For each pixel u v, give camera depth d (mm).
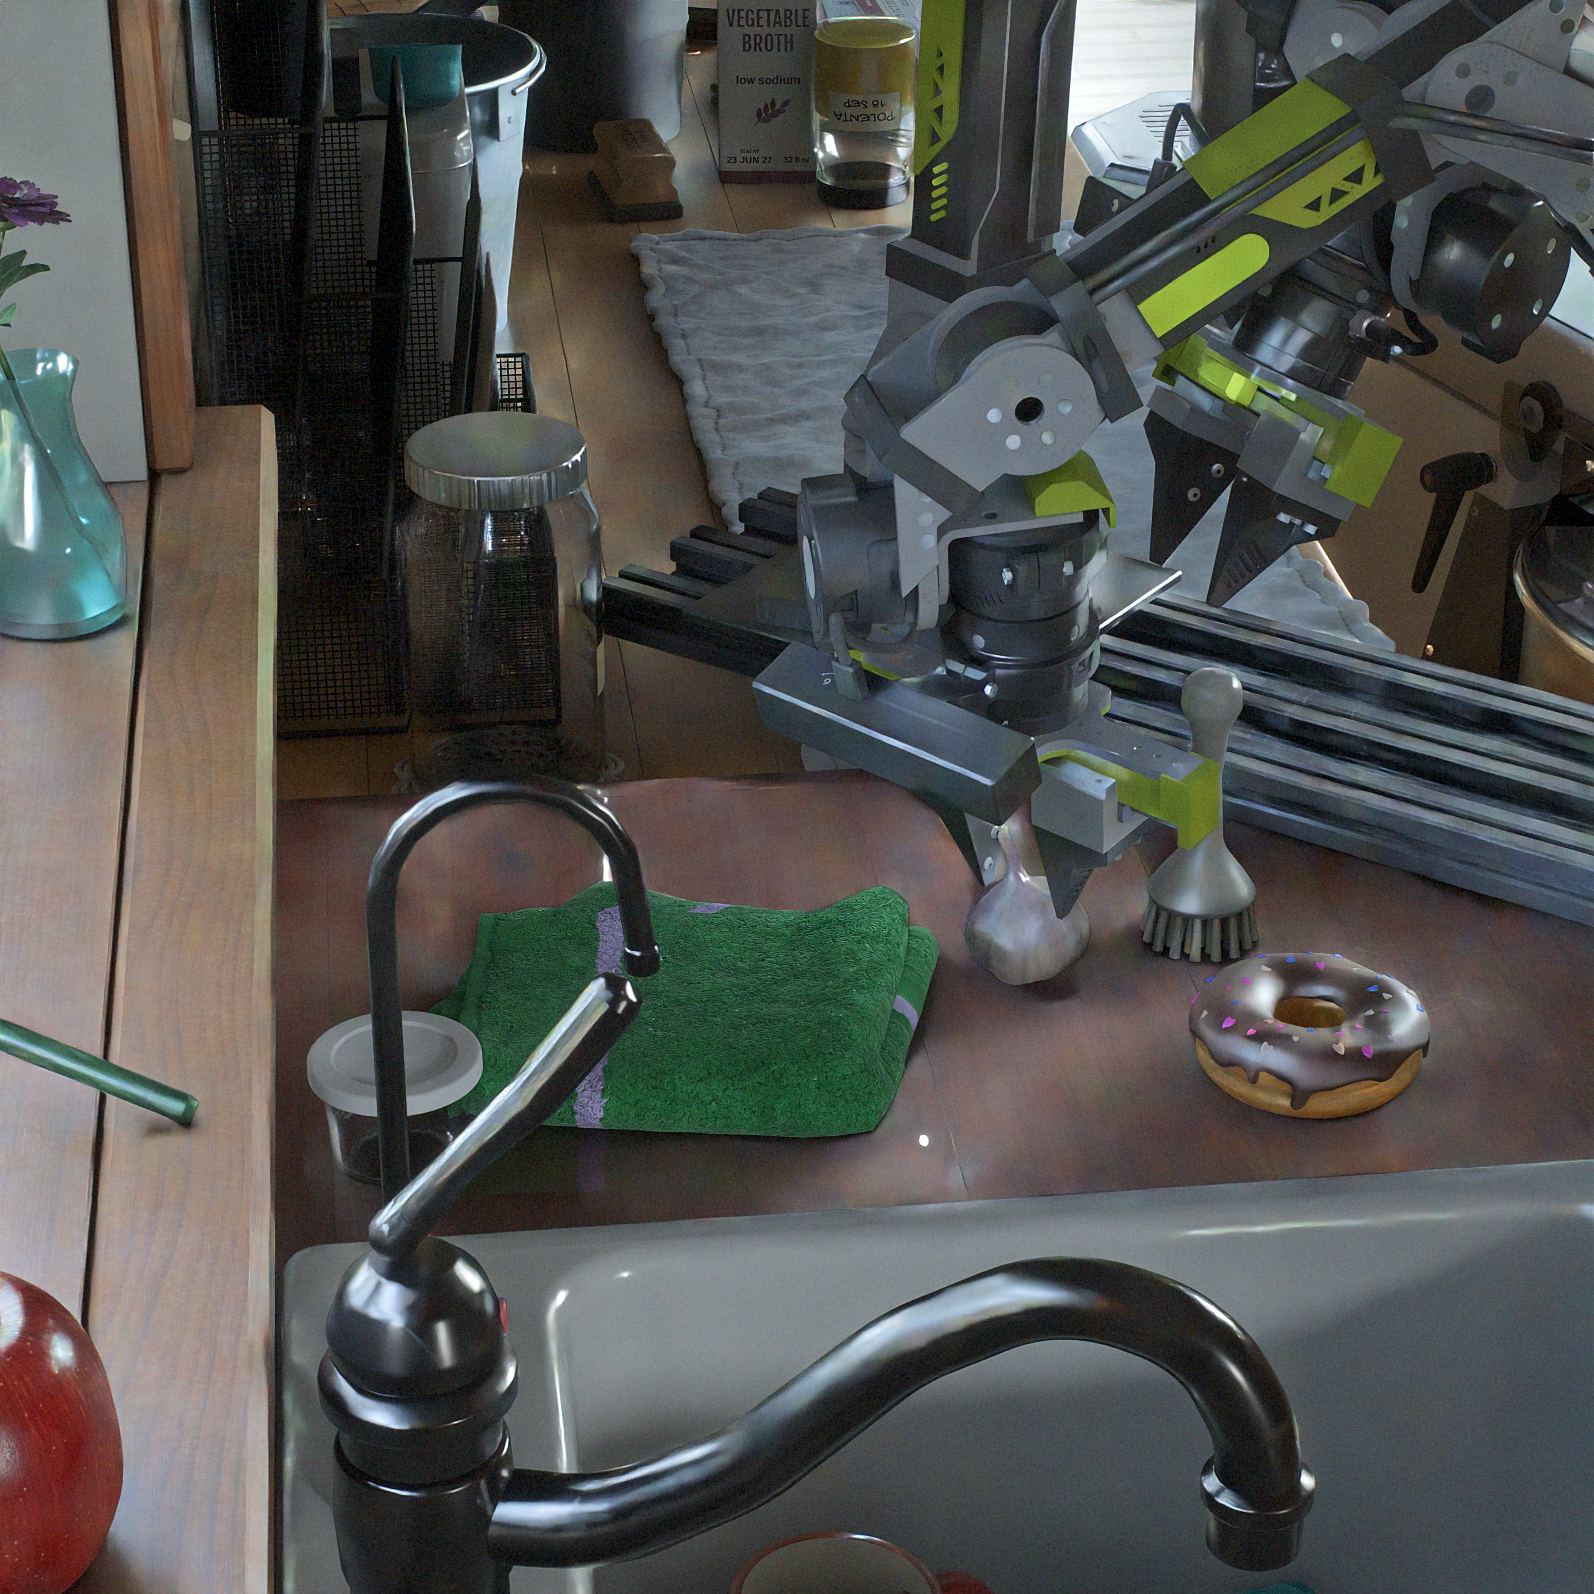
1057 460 1487
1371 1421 1517
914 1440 1495
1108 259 1493
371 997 1212
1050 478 1507
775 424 2330
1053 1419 1499
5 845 1244
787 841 1770
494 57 2492
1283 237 1461
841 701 1515
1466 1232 1487
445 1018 1529
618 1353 1458
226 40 2084
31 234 1470
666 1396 1473
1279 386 1625
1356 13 1566
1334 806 1750
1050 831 1581
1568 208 1480
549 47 2801
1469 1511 1540
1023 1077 1582
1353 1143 1537
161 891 1216
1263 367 1621
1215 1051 1551
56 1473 874
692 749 1946
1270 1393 972
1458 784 1789
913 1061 1594
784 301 2535
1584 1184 1492
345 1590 1270
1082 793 1557
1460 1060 1595
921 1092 1572
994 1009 1632
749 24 2718
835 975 1580
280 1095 1570
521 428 1846
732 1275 1455
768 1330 1467
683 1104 1524
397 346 1898
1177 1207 1477
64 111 1449
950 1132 1544
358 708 1989
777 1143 1537
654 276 2549
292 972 1661
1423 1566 1545
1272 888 1730
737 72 2734
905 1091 1573
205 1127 1090
